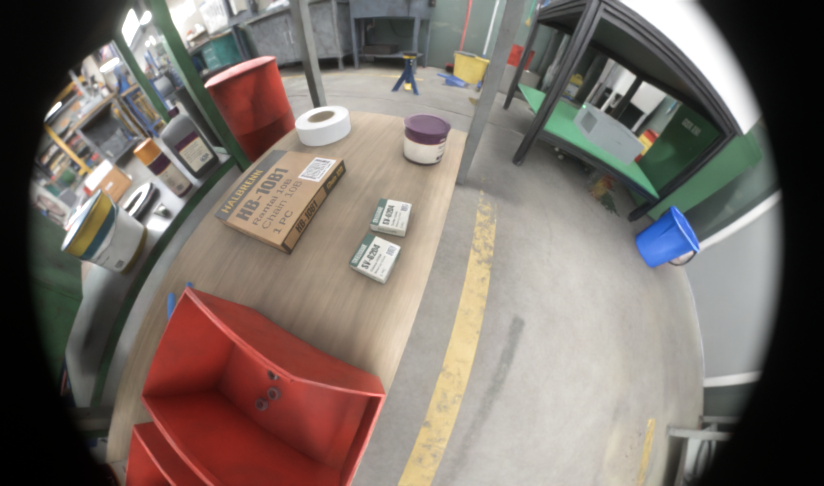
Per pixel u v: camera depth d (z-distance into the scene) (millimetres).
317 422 167
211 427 98
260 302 241
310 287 260
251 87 404
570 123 694
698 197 401
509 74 1283
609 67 856
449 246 555
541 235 596
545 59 1219
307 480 102
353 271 277
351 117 523
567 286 500
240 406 158
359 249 269
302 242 296
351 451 140
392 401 349
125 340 261
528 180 746
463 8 1126
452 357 404
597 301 472
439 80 1468
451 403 348
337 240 301
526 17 982
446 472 258
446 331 436
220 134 383
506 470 249
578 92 1312
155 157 239
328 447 151
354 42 1365
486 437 301
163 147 991
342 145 437
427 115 372
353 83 1329
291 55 1501
